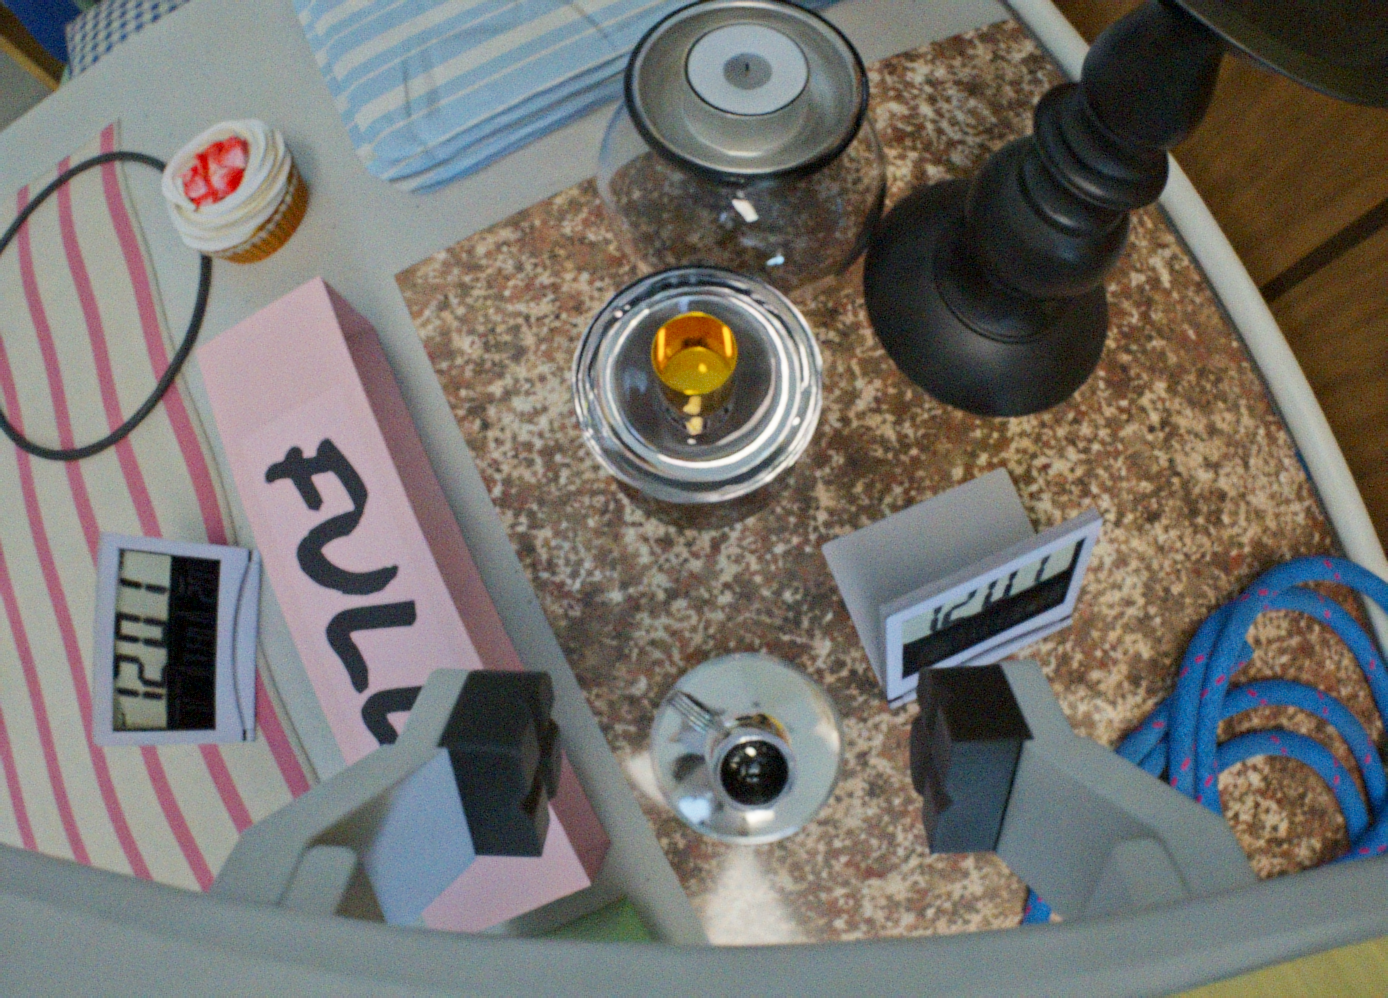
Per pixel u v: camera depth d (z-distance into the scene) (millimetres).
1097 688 315
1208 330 336
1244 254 349
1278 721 307
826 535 329
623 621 327
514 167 362
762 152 267
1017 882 304
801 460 334
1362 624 311
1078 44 337
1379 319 277
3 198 381
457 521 338
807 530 330
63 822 322
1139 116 180
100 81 390
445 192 362
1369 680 302
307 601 278
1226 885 59
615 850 315
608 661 325
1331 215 278
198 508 342
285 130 373
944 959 51
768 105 247
